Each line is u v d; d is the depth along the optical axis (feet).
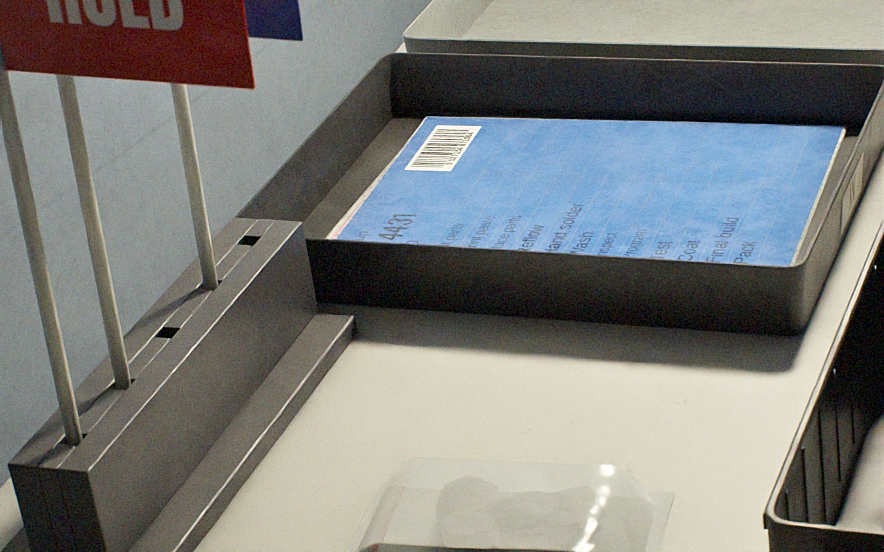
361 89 4.760
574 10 5.319
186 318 3.748
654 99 4.696
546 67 4.756
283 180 4.427
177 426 3.619
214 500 3.597
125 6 3.007
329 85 5.119
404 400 3.866
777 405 3.698
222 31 2.971
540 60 4.755
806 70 4.546
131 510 3.493
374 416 3.832
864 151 4.256
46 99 3.989
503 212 4.391
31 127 3.949
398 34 5.480
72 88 3.316
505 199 4.440
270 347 3.925
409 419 3.809
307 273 4.050
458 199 4.468
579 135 4.660
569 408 3.773
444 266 4.059
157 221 4.398
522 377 3.883
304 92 4.996
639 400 3.767
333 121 4.635
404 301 4.141
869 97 4.521
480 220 4.373
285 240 3.959
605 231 4.264
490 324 4.062
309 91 5.020
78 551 3.451
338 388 3.931
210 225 4.610
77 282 4.128
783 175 4.376
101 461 3.396
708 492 3.502
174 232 4.467
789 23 5.081
